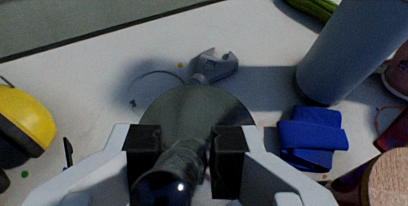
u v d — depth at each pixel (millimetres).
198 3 591
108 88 403
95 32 526
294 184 69
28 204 60
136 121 384
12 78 392
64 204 60
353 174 287
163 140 118
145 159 82
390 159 265
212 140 93
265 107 419
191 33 468
